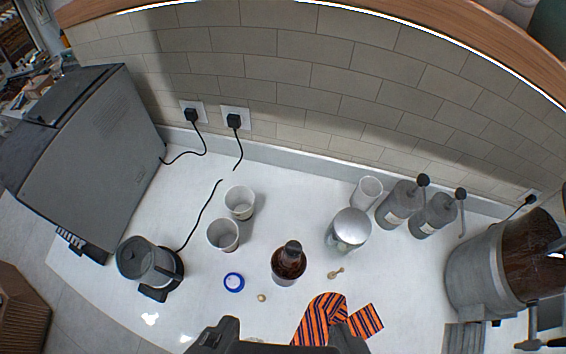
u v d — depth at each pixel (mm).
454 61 306
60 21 193
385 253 579
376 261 568
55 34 3269
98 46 471
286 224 634
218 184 705
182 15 379
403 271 546
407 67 359
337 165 654
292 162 701
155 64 508
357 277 546
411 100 415
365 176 604
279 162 719
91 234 453
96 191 459
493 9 122
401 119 465
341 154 627
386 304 499
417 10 131
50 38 3372
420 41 307
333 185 704
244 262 573
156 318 474
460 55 290
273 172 730
